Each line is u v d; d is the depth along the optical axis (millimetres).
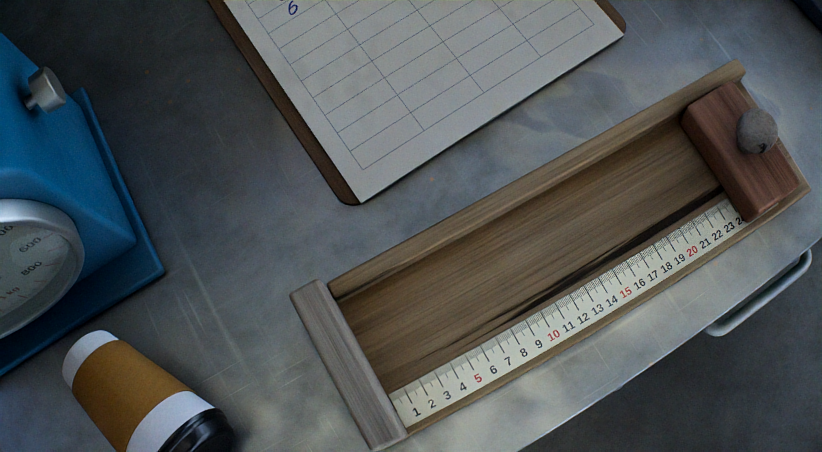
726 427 1188
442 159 489
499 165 485
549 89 496
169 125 512
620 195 456
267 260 480
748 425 1184
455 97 493
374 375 426
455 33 505
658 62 495
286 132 503
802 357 1205
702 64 493
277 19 520
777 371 1204
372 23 513
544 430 438
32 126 380
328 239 481
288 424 451
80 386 416
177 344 470
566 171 449
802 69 486
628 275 443
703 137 441
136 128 514
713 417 1195
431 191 484
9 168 334
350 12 516
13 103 365
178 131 510
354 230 481
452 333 443
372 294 453
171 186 500
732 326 545
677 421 1200
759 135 403
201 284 480
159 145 509
